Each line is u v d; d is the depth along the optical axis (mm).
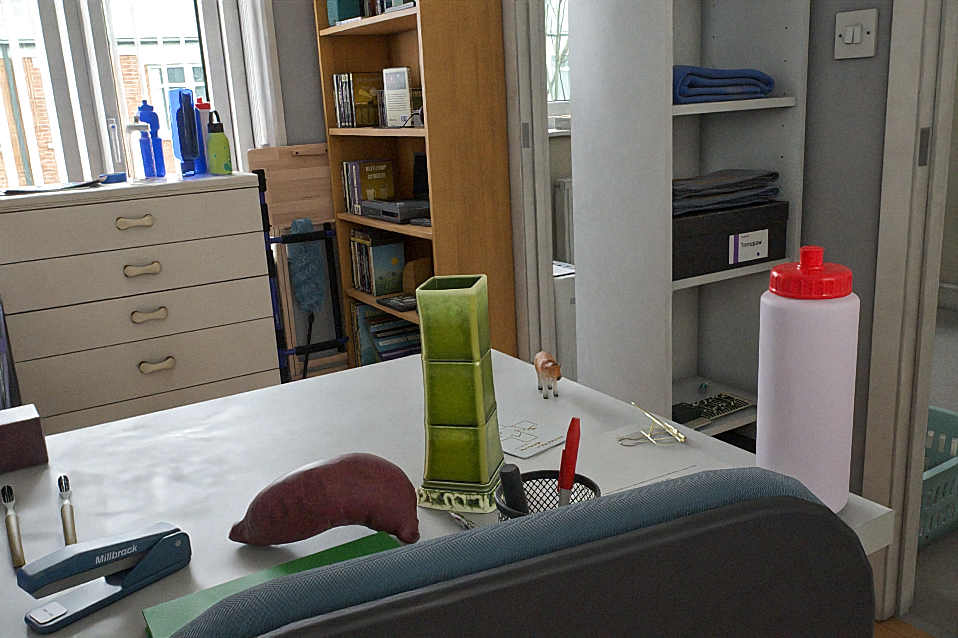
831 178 1749
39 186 2649
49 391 2541
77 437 1095
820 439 755
